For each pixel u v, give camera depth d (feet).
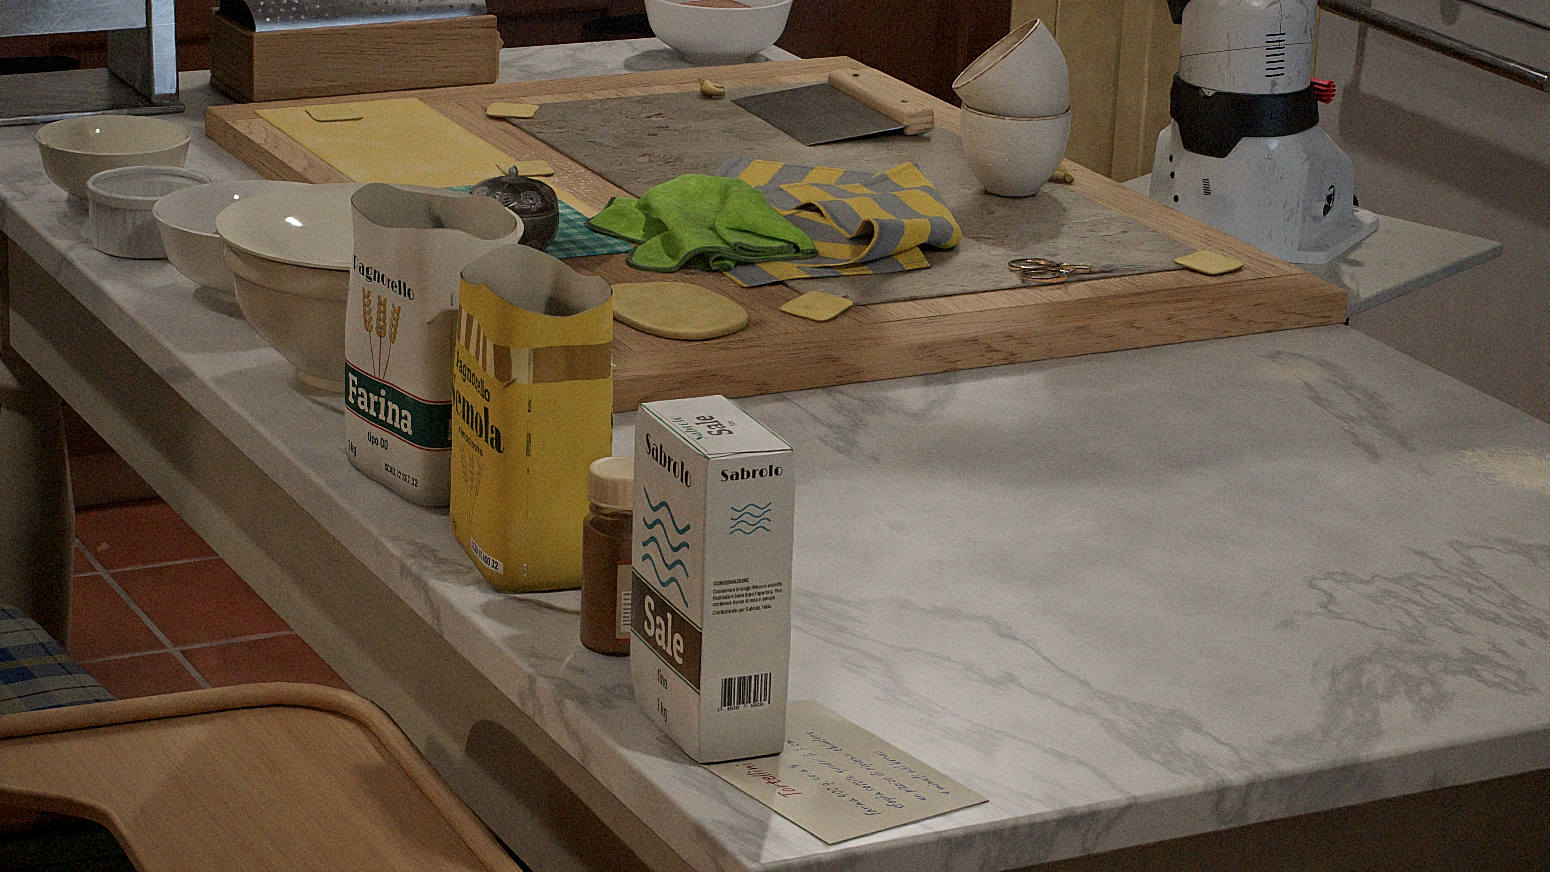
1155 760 6.449
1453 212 14.691
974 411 8.173
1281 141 10.338
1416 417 8.265
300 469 7.674
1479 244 10.662
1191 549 7.427
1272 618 7.096
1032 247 9.079
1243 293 8.826
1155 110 16.633
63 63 14.633
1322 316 8.866
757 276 8.753
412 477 7.441
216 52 10.531
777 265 8.825
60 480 10.595
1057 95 9.382
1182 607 7.130
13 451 10.533
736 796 6.236
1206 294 8.805
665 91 10.425
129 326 8.603
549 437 6.942
